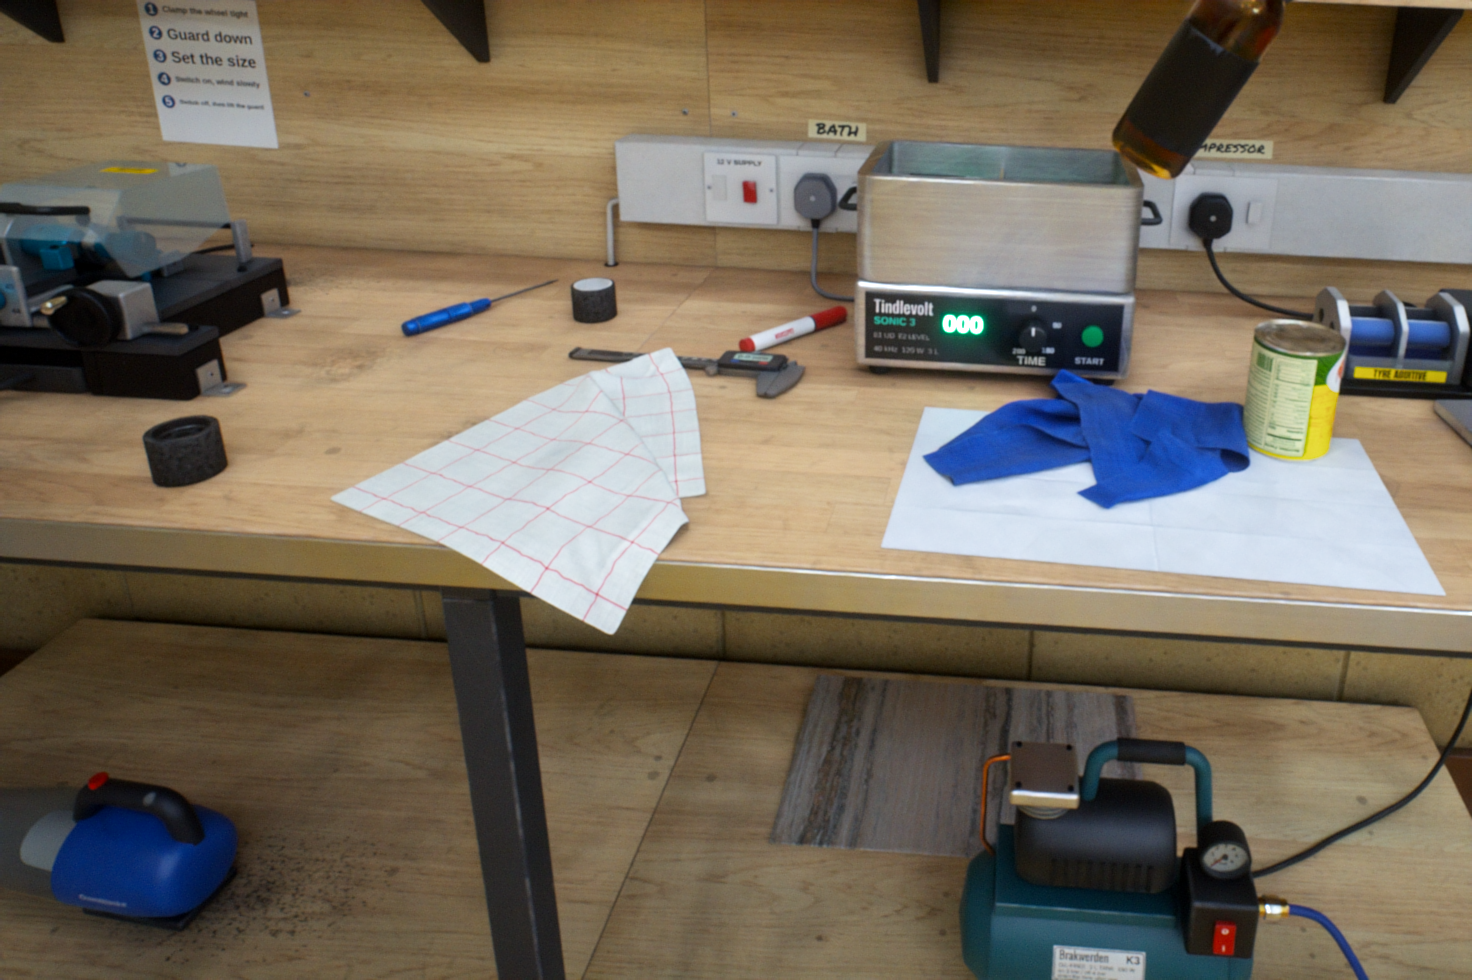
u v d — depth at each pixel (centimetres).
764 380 93.5
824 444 83.8
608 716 132.8
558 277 120.0
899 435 85.8
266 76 121.2
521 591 74.5
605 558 68.0
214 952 100.9
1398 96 113.3
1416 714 138.9
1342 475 82.0
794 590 68.2
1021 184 89.9
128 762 122.7
